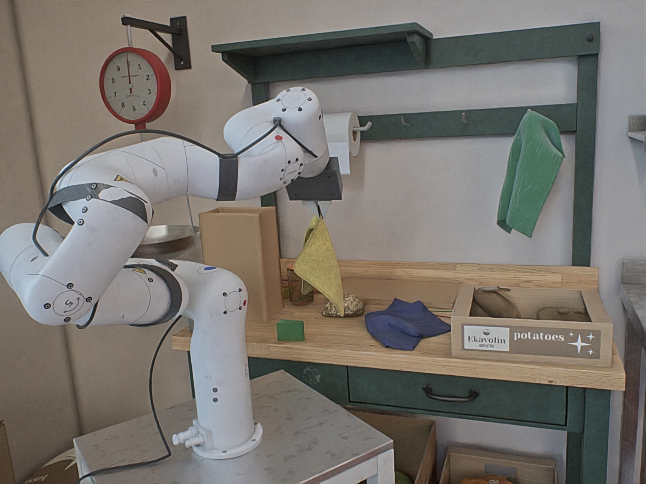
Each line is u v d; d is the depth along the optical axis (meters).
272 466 0.941
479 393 1.231
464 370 1.189
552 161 1.423
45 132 2.113
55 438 2.253
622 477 1.606
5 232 0.744
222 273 0.943
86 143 2.063
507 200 1.510
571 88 1.510
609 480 1.699
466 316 1.178
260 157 0.800
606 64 1.472
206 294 0.919
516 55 1.479
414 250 1.745
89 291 0.692
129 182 0.698
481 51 1.505
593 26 1.409
